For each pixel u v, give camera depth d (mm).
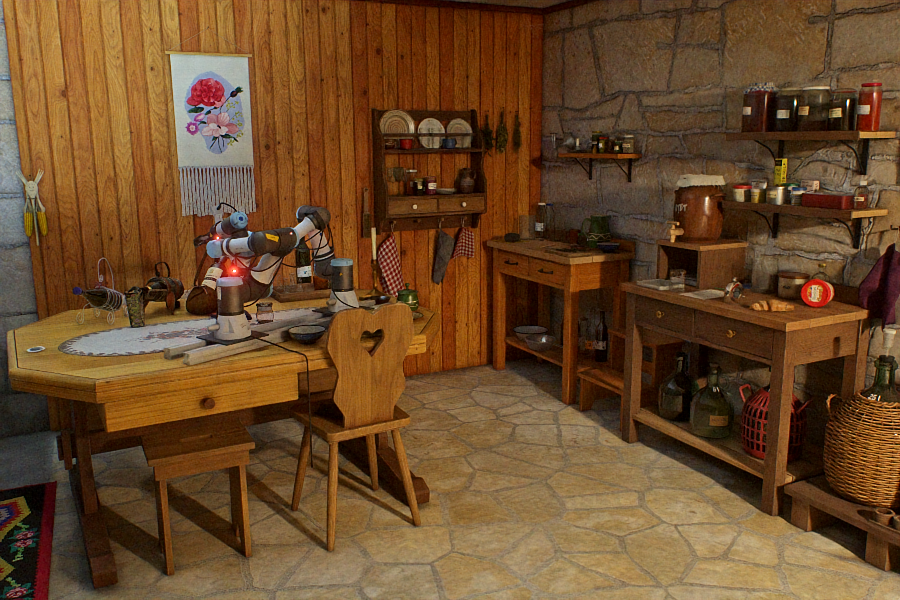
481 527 3056
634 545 2912
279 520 3128
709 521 3089
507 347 5152
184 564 2810
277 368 2707
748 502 3246
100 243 4067
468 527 3058
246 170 4341
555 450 3806
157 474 2662
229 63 4194
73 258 4020
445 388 4772
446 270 5018
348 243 4685
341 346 2754
